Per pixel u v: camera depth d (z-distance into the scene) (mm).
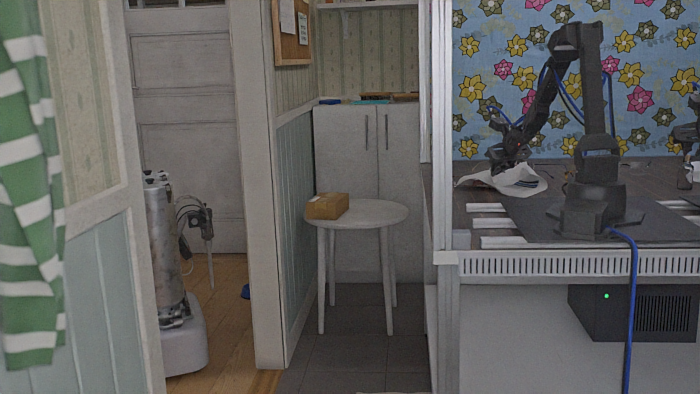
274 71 2144
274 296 2175
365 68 3139
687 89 2197
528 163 2054
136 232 1023
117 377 962
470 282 1276
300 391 2085
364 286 3028
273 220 2110
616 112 2237
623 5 2152
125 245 996
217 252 3612
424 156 2306
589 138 1334
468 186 1862
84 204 859
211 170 3508
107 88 953
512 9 2188
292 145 2433
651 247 1228
